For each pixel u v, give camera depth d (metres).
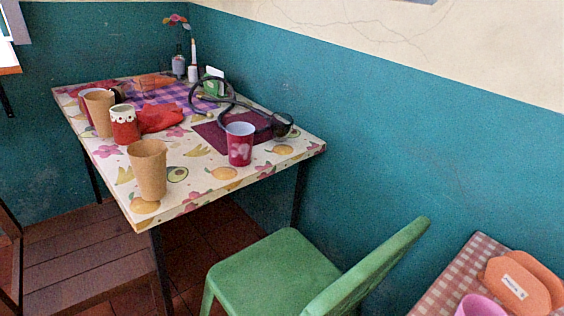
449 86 0.771
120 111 1.006
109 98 0.968
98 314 1.246
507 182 0.732
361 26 0.910
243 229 1.727
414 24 0.792
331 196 1.228
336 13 0.963
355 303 0.878
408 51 0.825
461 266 0.693
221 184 0.873
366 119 0.994
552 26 0.593
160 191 0.785
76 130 1.062
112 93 1.014
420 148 0.880
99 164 0.901
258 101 1.420
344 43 0.973
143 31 1.561
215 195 0.859
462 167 0.804
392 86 0.891
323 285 0.980
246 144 0.913
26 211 1.566
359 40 0.929
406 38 0.819
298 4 1.070
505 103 0.689
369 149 1.020
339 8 0.949
